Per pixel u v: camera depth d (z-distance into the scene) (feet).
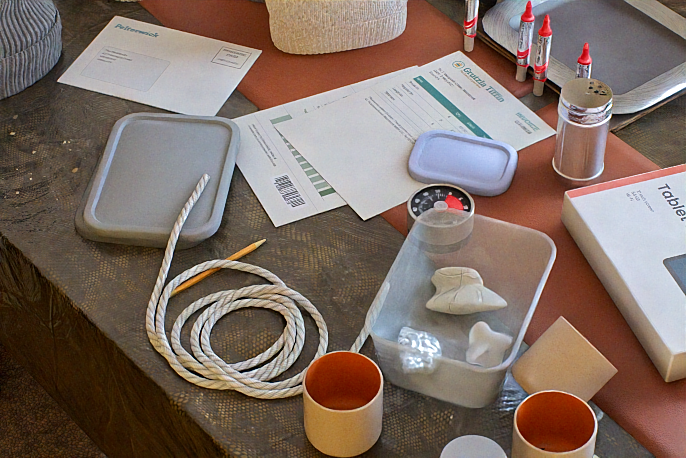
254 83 5.946
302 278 5.092
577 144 5.284
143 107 5.833
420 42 6.161
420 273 5.110
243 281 5.082
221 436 4.542
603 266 4.975
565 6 6.310
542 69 5.767
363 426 4.376
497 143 5.574
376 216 5.336
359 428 4.373
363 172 5.508
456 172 5.460
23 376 7.881
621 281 4.851
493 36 6.076
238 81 5.948
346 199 5.392
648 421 4.597
